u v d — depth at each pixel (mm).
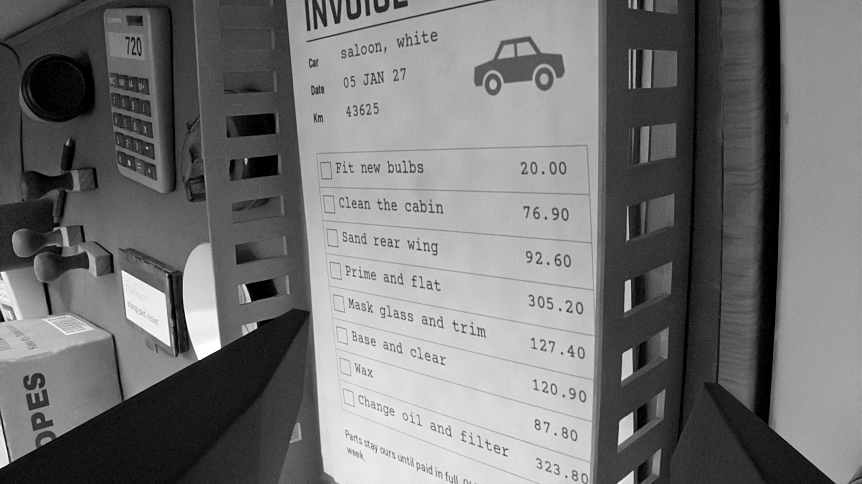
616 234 224
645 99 228
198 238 566
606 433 235
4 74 960
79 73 681
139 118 580
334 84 383
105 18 597
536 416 315
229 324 419
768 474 50
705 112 256
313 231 418
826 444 239
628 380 244
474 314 333
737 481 54
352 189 385
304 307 451
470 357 340
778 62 250
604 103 211
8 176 1017
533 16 284
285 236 437
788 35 229
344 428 427
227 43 490
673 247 254
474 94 313
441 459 366
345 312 407
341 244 400
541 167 293
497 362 327
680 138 249
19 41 886
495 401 332
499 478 338
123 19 569
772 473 51
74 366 727
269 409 54
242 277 421
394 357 381
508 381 324
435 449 369
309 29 392
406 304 367
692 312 271
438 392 360
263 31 455
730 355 264
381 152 364
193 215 566
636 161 270
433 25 324
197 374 51
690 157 256
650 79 263
